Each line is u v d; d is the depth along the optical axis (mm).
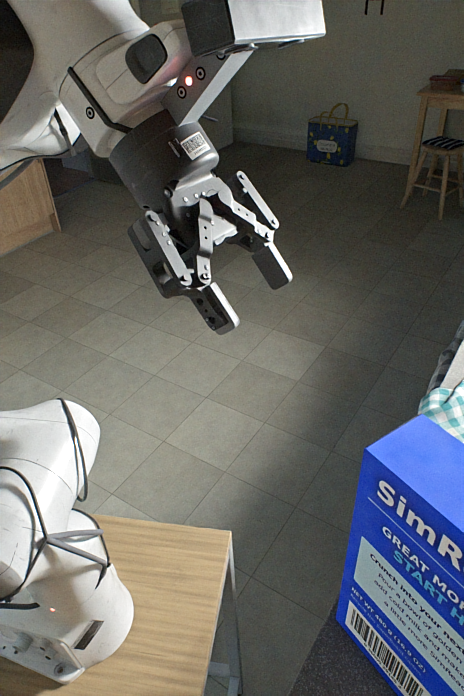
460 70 3845
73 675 752
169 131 372
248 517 1791
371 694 562
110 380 2409
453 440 440
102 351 2590
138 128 369
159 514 1817
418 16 3940
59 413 653
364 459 445
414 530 421
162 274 377
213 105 4742
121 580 874
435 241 3368
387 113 4435
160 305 2907
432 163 3741
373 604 529
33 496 554
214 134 4887
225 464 1981
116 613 778
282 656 1433
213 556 901
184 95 359
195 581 866
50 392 2361
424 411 901
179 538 932
